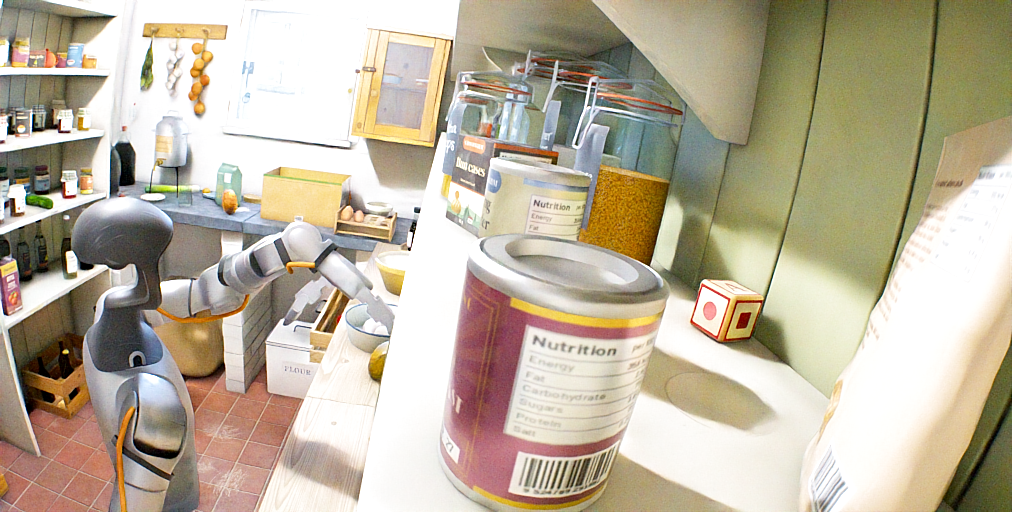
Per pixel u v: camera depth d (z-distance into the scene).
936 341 0.094
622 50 0.691
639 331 0.125
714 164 0.415
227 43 2.140
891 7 0.211
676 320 0.334
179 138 1.996
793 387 0.250
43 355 1.613
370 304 0.677
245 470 1.682
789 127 0.314
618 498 0.150
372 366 0.994
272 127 2.278
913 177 0.204
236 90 2.201
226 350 2.098
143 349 0.512
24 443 1.235
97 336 0.485
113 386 0.453
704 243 0.419
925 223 0.138
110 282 1.873
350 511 0.636
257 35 2.240
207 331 2.148
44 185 1.506
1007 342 0.077
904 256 0.147
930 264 0.114
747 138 0.365
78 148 1.690
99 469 1.371
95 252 0.438
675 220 0.478
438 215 0.527
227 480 1.600
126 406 0.428
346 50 2.236
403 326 0.253
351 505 0.648
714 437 0.193
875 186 0.229
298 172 2.243
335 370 1.008
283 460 0.703
